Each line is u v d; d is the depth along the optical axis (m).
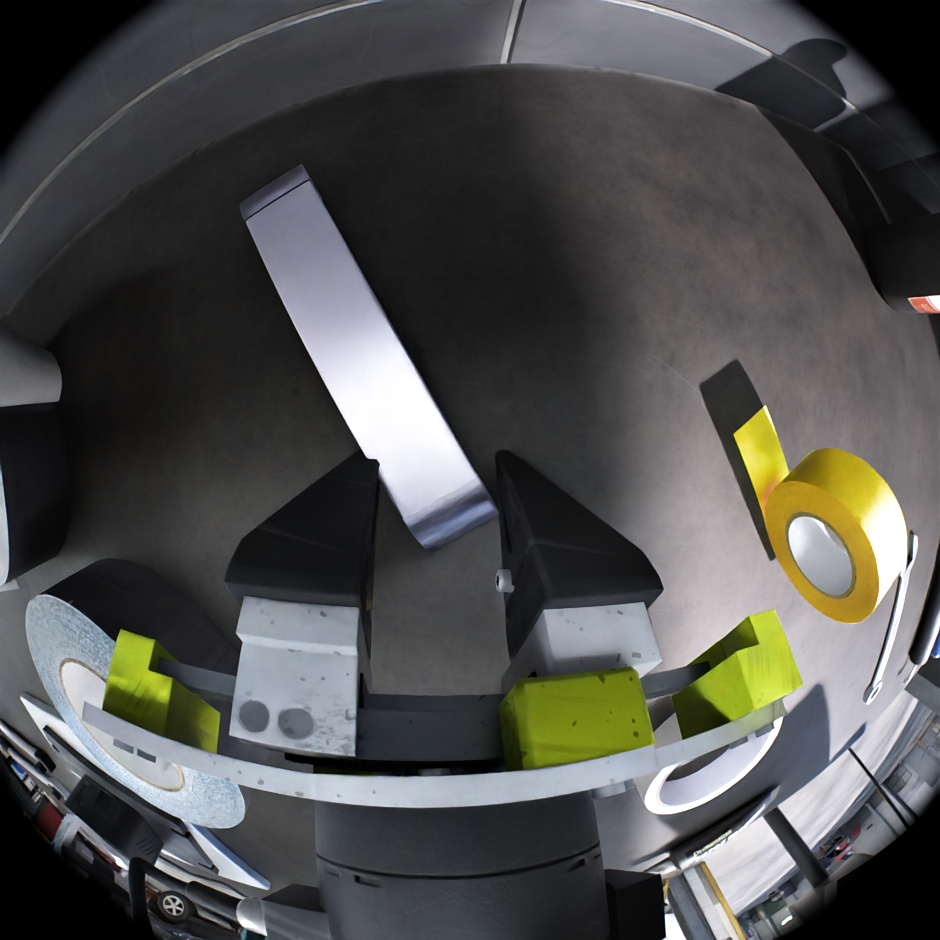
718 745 0.060
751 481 0.150
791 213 0.133
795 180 0.129
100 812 0.109
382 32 0.093
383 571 0.144
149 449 0.131
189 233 0.118
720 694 0.071
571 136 0.124
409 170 0.123
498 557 0.147
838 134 0.126
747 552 0.156
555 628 0.072
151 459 0.131
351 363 0.107
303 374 0.132
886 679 0.207
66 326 0.116
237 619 0.144
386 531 0.142
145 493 0.133
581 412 0.141
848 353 0.146
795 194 0.131
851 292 0.141
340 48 0.097
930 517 0.177
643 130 0.124
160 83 0.064
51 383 0.112
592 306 0.135
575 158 0.126
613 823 0.184
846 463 0.103
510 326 0.135
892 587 0.179
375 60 0.113
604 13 0.084
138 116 0.075
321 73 0.111
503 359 0.136
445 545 0.144
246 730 0.051
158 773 0.112
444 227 0.128
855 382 0.149
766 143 0.125
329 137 0.117
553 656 0.068
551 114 0.121
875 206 0.132
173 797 0.104
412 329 0.133
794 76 0.084
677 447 0.145
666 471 0.146
